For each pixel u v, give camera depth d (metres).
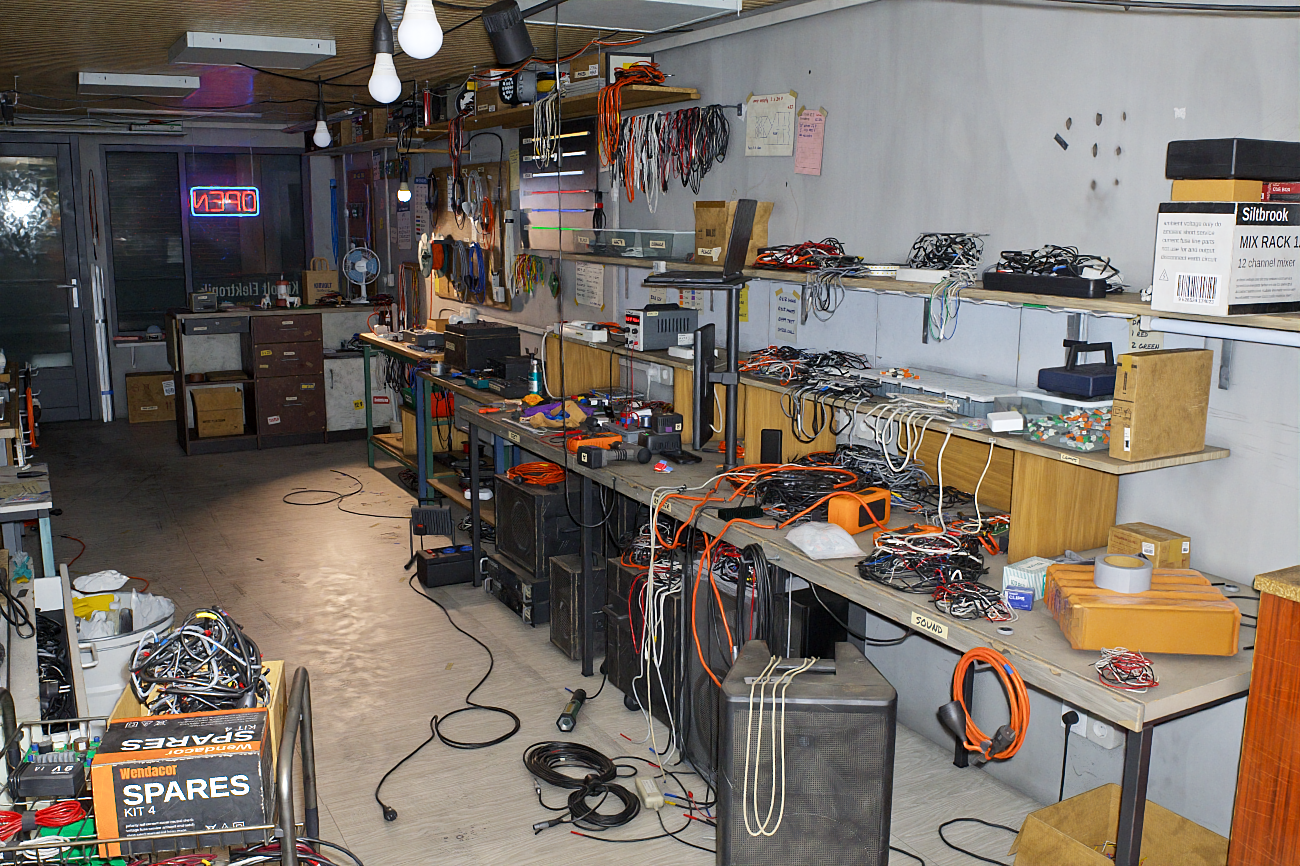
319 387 8.030
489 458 6.739
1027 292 2.754
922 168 3.425
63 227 8.695
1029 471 2.721
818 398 3.317
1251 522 2.579
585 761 3.428
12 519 3.333
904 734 3.653
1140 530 2.723
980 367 3.277
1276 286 2.219
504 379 5.361
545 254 5.912
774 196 4.103
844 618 2.928
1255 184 2.172
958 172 3.296
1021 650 2.216
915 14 3.391
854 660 2.607
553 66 5.636
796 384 3.551
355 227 9.062
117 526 5.989
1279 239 2.200
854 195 3.713
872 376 3.341
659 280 3.437
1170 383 2.491
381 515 6.244
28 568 2.799
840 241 3.797
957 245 3.175
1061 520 2.803
